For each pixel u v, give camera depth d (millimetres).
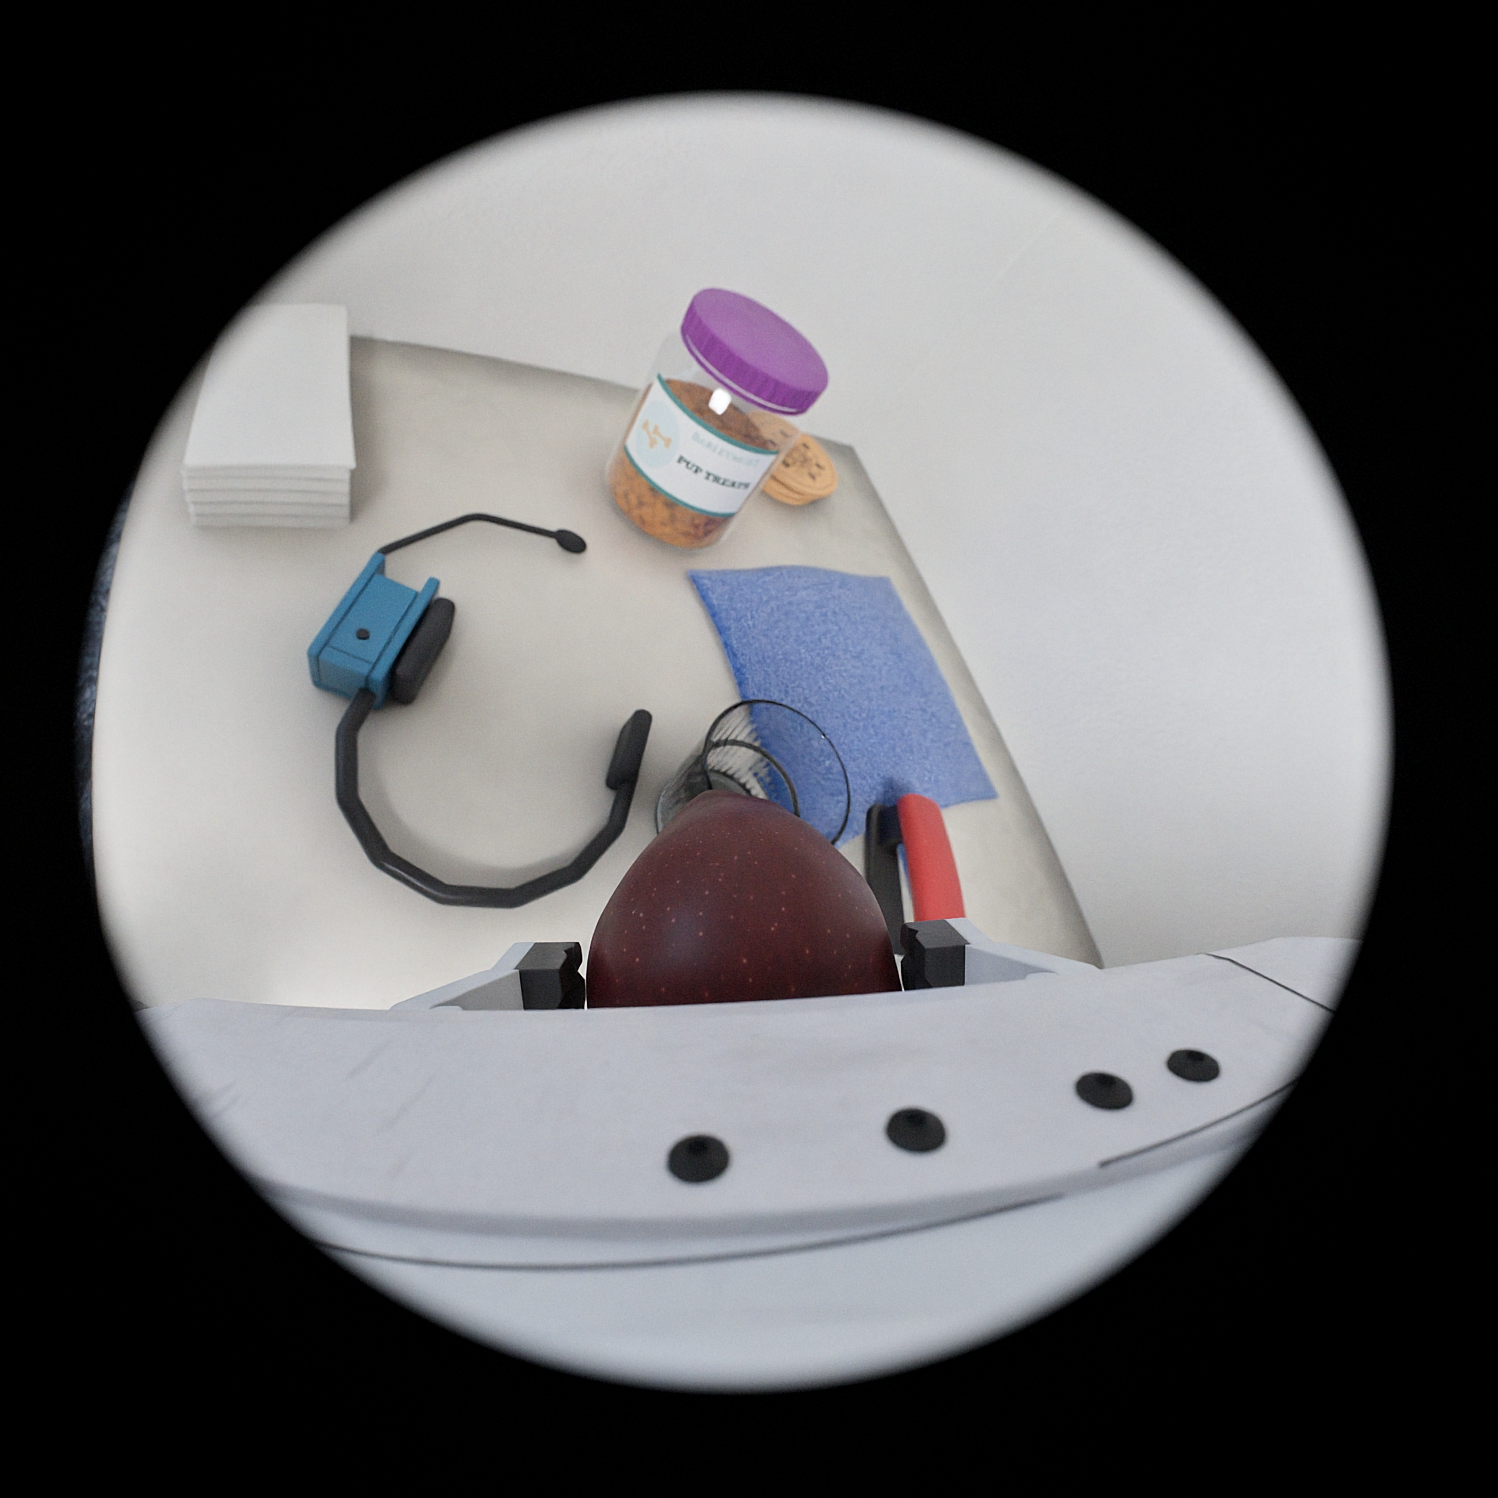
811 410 597
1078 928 490
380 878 249
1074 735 498
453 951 252
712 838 121
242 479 255
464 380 404
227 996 199
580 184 329
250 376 264
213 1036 67
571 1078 63
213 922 208
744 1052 67
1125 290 400
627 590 395
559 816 304
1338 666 329
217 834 221
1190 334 368
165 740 223
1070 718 500
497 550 355
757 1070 63
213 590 258
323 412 280
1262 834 381
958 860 446
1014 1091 56
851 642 490
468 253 349
